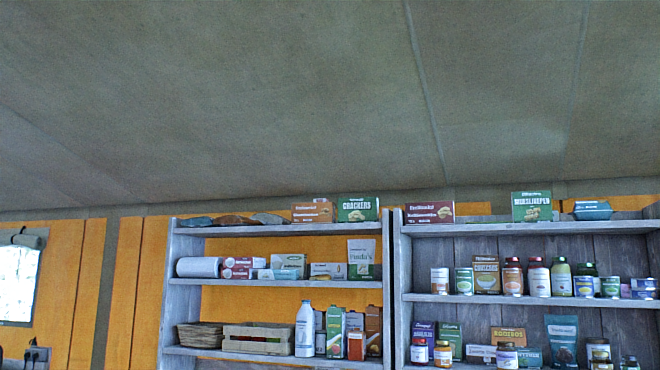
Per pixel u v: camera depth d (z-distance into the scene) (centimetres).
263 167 228.8
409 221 200.9
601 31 135.9
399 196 234.3
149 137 218.1
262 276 219.6
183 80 175.5
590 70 149.7
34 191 296.0
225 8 143.1
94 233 302.3
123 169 252.8
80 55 170.7
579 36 138.6
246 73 168.4
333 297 236.2
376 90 169.3
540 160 197.5
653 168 192.2
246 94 179.0
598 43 139.9
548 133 180.7
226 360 244.4
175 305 237.2
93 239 301.6
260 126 196.9
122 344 277.3
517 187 215.3
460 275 185.8
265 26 147.7
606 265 191.0
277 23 146.1
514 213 185.6
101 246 298.1
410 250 216.7
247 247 259.6
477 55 149.5
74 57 172.7
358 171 222.4
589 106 164.3
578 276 172.3
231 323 241.4
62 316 298.4
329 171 226.5
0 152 254.2
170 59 166.2
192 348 224.3
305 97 177.5
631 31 133.7
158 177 255.3
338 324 200.7
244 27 149.0
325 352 206.6
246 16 144.9
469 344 194.9
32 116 216.2
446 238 215.9
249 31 150.3
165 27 153.3
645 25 130.8
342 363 193.8
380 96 172.0
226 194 264.9
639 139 176.0
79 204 307.6
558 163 197.9
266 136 203.2
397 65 157.9
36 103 204.6
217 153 222.9
